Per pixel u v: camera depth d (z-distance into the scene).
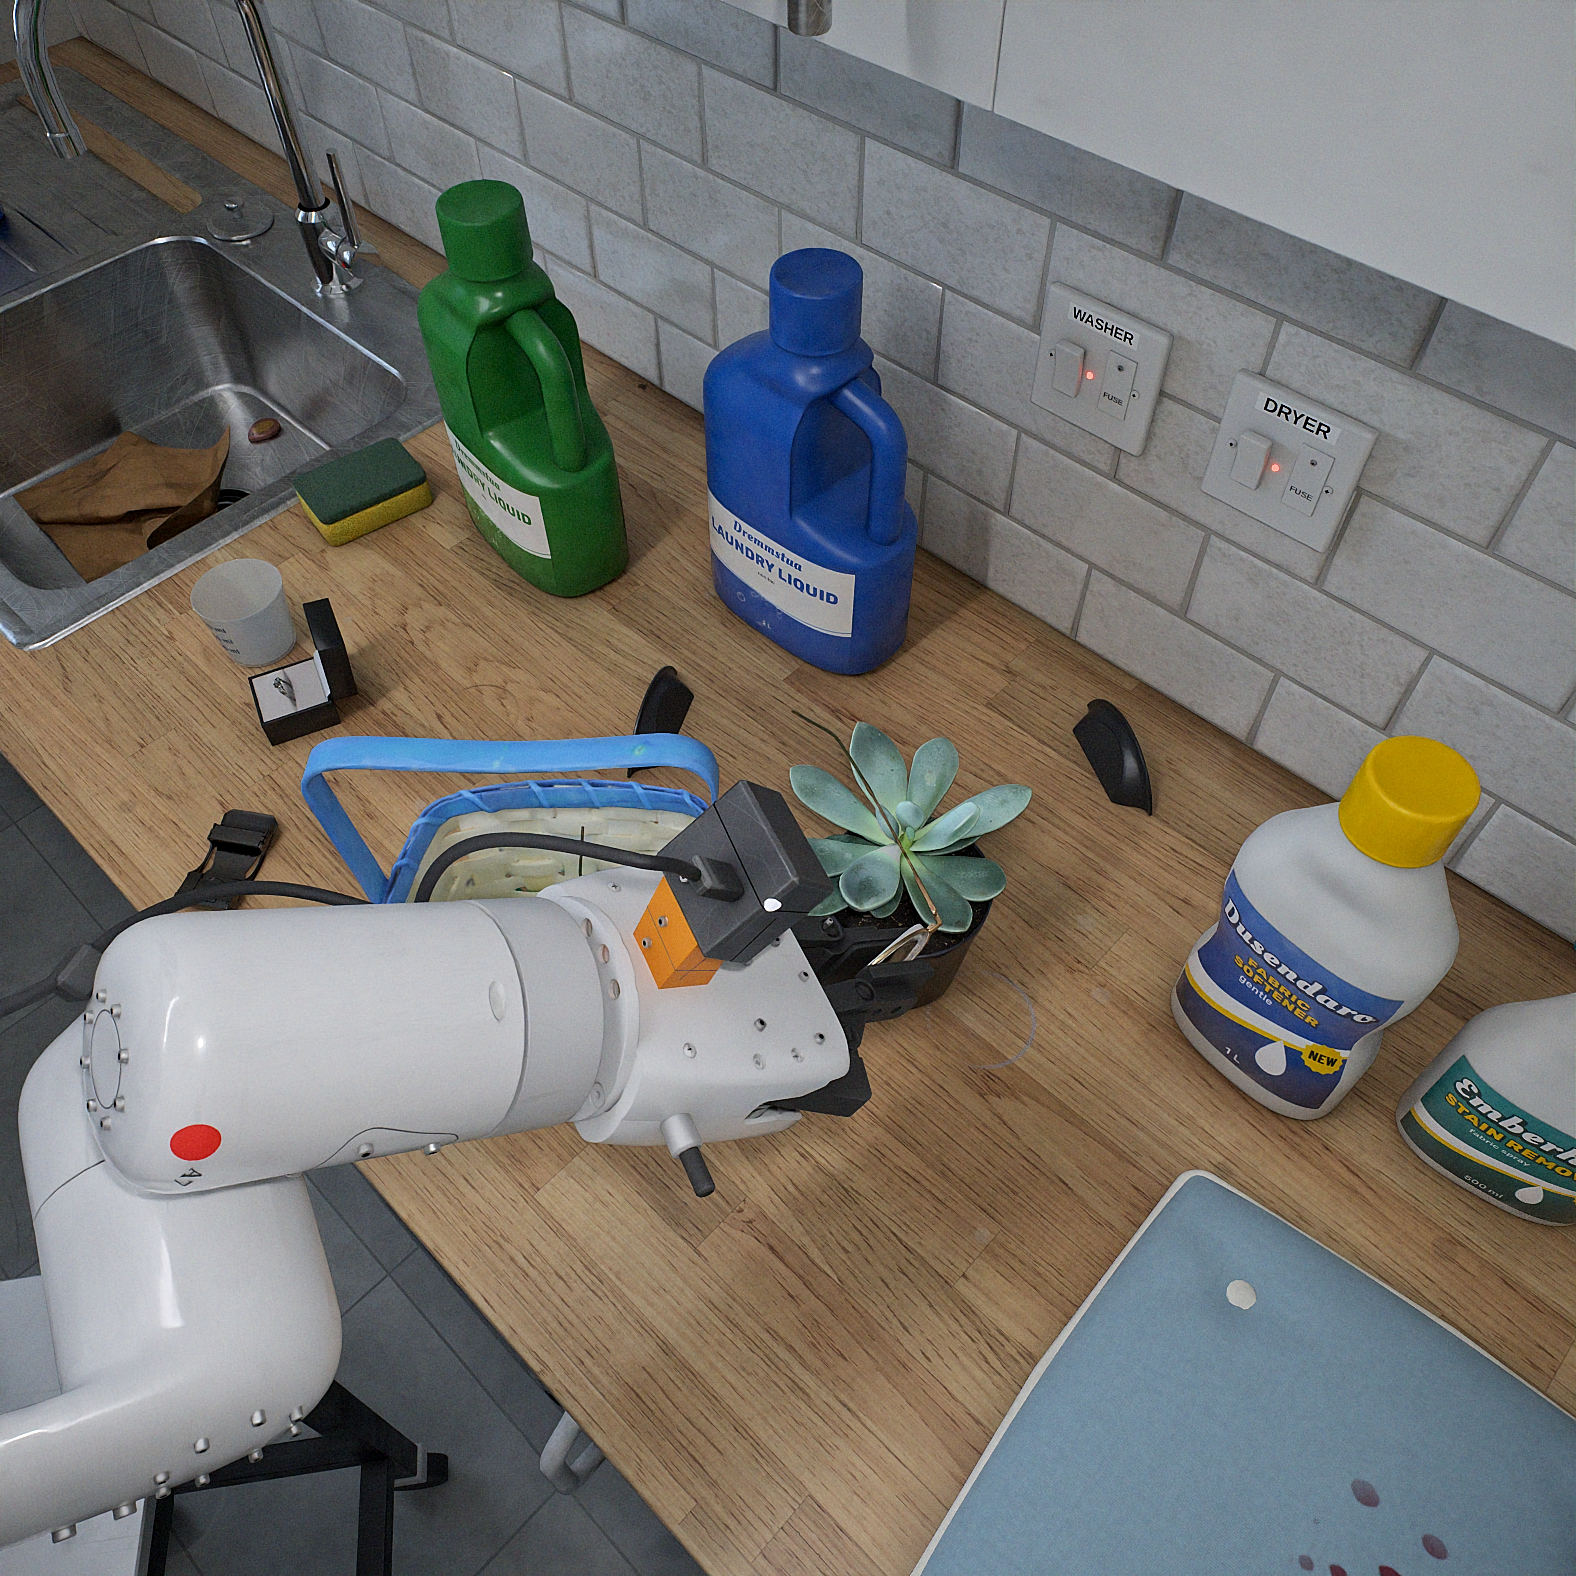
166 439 1.417
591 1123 0.427
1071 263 0.774
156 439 1.418
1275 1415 0.618
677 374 1.140
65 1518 0.337
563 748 0.629
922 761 0.751
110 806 0.901
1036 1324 0.683
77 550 1.300
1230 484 0.773
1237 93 0.314
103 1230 0.358
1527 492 0.661
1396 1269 0.696
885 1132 0.748
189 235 1.347
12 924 1.912
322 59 1.255
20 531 1.331
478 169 1.173
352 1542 1.422
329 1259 1.608
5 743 0.938
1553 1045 0.619
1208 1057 0.762
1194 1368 0.632
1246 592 0.829
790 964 0.479
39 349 1.316
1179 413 0.783
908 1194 0.726
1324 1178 0.727
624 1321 0.687
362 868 0.695
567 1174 0.736
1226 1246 0.673
